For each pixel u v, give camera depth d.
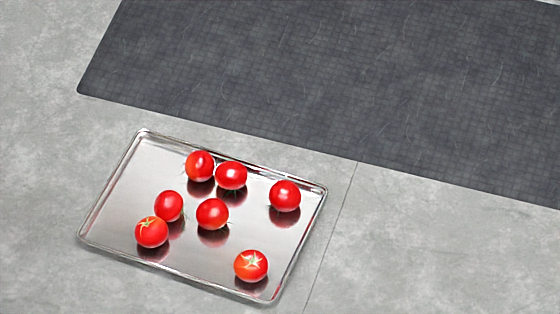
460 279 3.252
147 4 3.708
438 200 3.373
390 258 3.283
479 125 3.490
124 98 3.536
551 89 3.553
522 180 3.399
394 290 3.235
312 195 3.379
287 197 3.304
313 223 3.305
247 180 3.403
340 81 3.566
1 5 3.713
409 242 3.307
